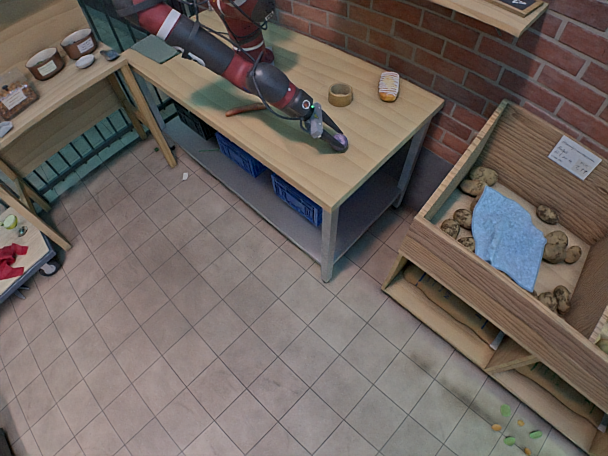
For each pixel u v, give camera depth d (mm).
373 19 1169
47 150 1725
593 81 747
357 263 1647
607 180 857
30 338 1468
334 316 1509
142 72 1377
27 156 1639
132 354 1435
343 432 1243
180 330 1495
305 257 1677
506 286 798
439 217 1143
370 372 1368
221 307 1551
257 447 1222
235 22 1131
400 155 1593
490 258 957
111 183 2008
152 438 1237
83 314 1542
